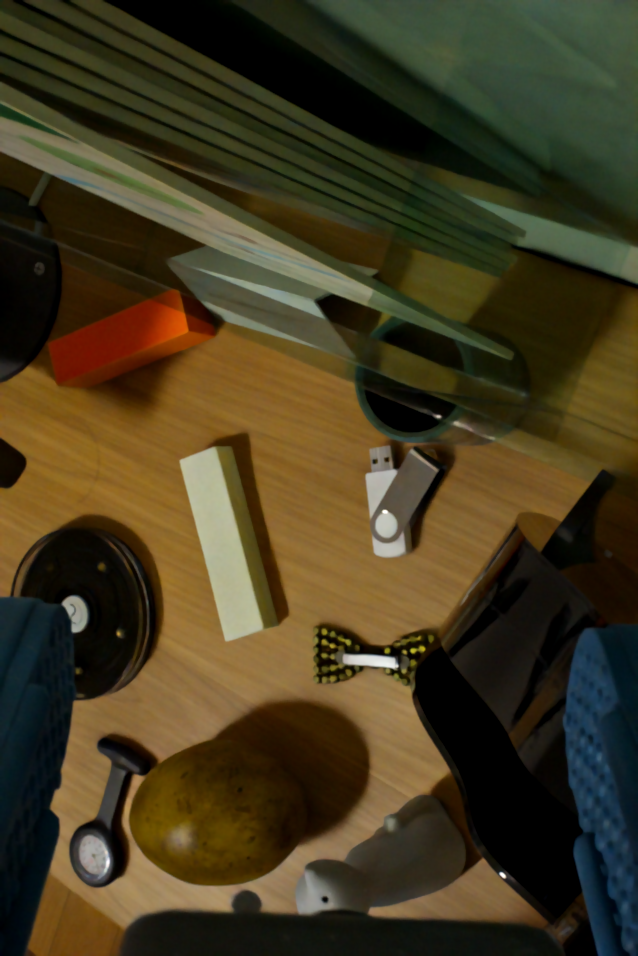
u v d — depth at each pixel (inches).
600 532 20.89
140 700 26.03
